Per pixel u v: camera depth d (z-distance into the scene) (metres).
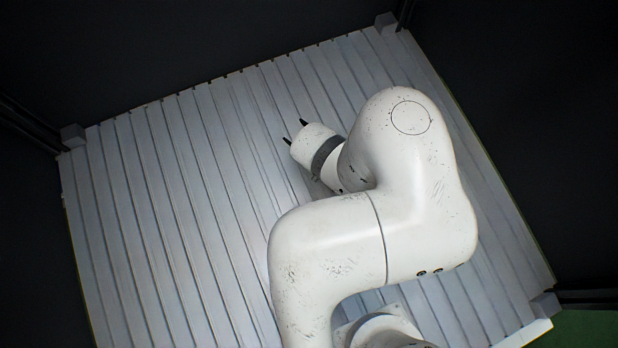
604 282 0.498
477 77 0.660
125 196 0.683
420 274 0.267
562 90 0.482
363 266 0.253
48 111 0.635
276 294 0.271
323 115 0.744
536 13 0.472
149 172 0.700
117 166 0.703
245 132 0.743
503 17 0.537
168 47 0.632
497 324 0.610
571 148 0.504
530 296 0.626
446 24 0.686
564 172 0.534
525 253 0.656
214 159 0.710
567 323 1.341
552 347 1.311
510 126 0.623
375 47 0.802
